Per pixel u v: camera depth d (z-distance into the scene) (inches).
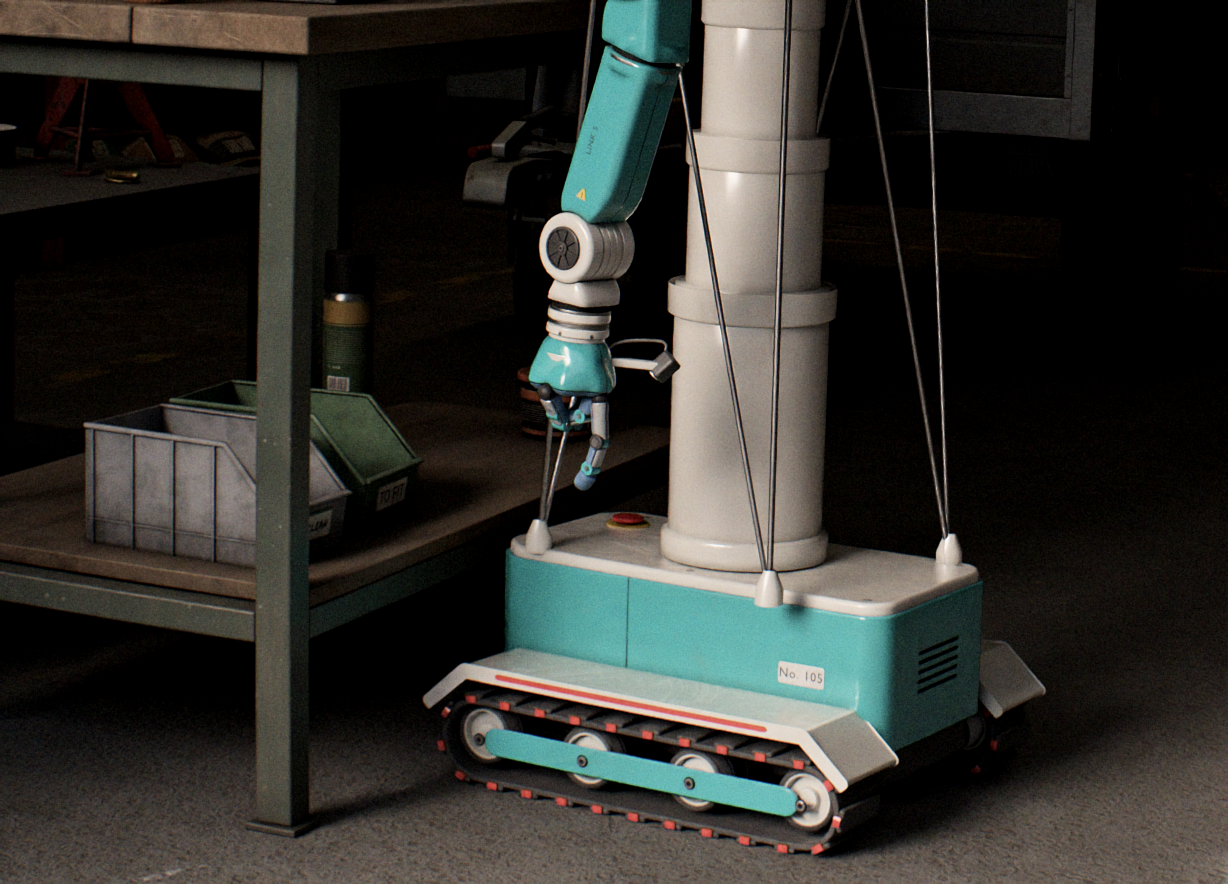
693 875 118.40
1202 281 302.21
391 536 131.36
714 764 123.61
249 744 131.93
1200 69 262.87
